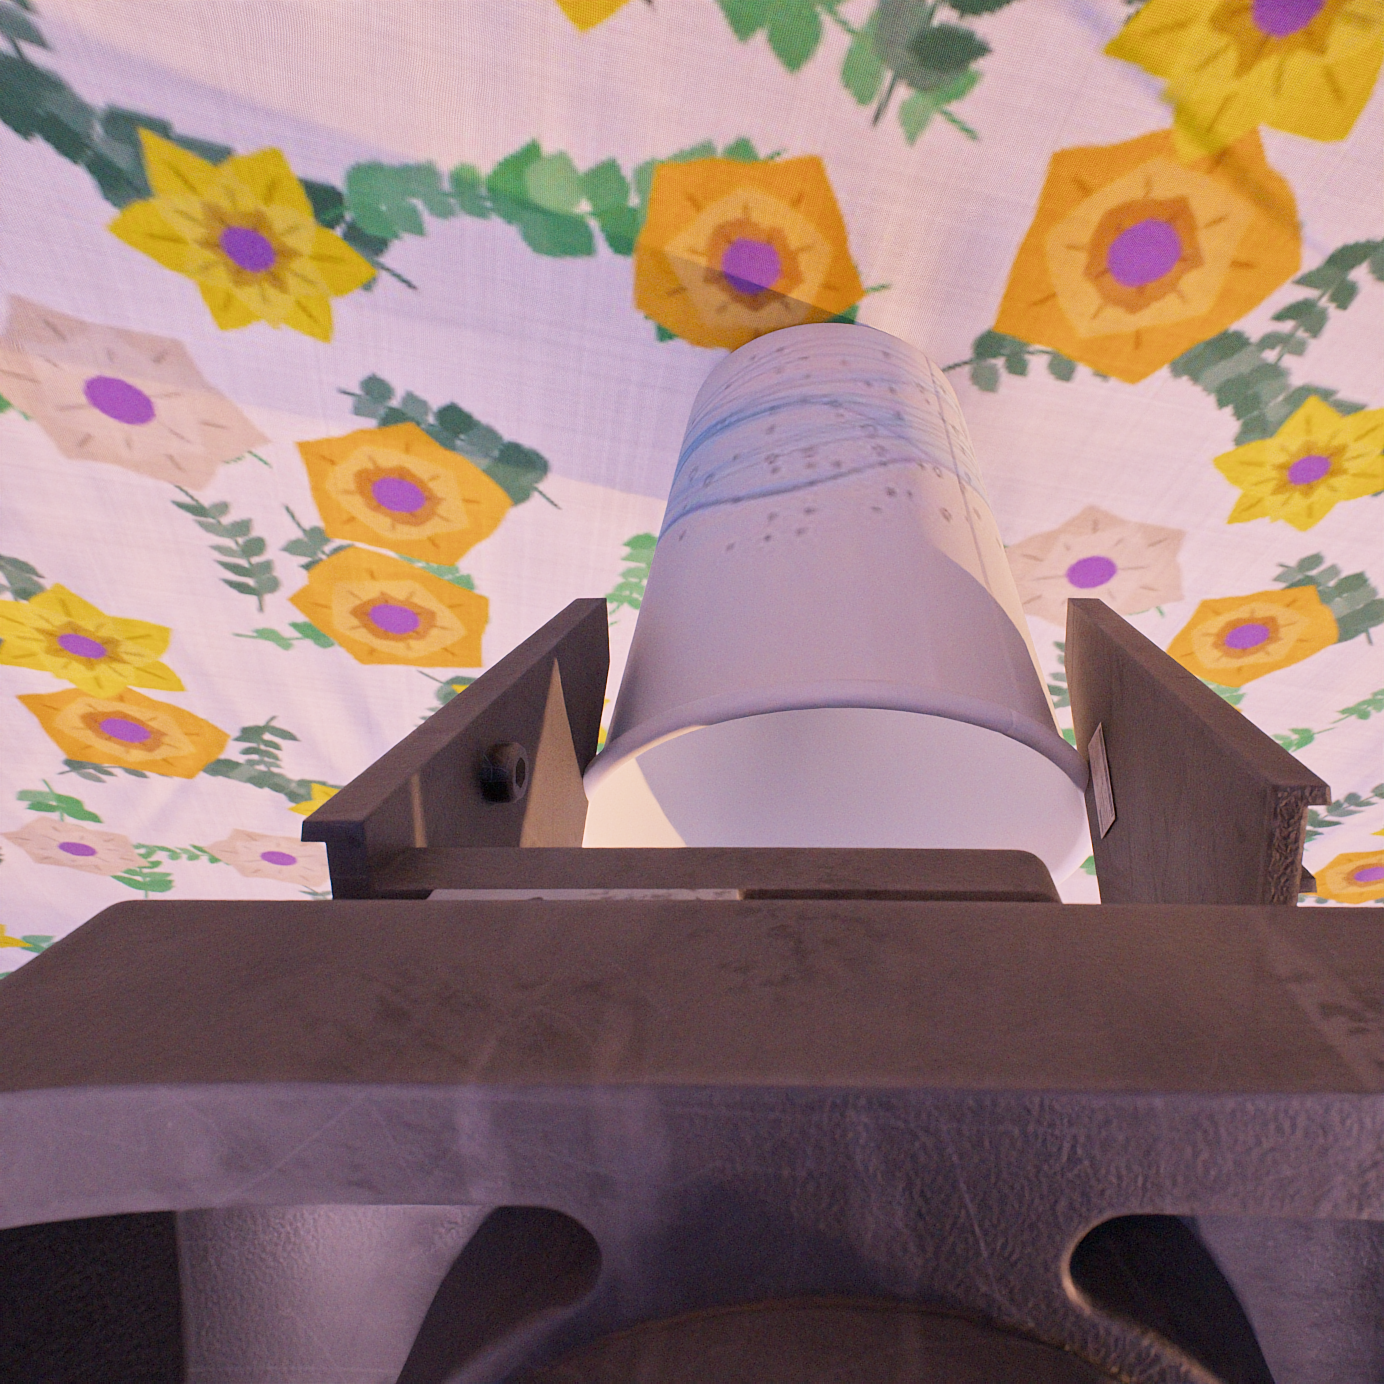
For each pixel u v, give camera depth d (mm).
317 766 312
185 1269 69
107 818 336
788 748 202
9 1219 52
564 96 156
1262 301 186
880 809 195
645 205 170
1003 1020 54
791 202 170
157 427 207
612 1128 50
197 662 269
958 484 168
